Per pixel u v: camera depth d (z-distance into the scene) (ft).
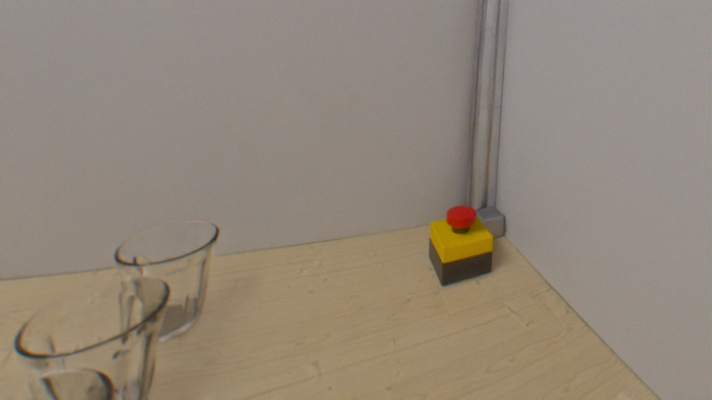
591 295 1.037
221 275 1.046
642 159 0.952
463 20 1.835
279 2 1.358
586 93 1.208
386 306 1.040
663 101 0.919
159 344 0.735
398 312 1.020
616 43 1.109
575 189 1.189
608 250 1.007
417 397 0.730
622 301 0.924
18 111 0.863
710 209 0.750
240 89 1.254
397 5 1.646
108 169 0.988
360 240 1.420
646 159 0.940
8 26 0.862
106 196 0.976
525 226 1.445
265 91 1.305
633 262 0.916
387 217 1.533
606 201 1.049
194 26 1.178
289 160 1.331
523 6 1.698
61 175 0.911
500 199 1.680
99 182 0.969
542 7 1.540
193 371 0.686
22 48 0.880
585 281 1.072
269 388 0.688
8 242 0.810
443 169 1.710
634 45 1.040
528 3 1.657
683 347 0.734
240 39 1.267
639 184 0.947
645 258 0.883
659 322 0.805
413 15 1.687
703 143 0.796
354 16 1.531
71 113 0.944
